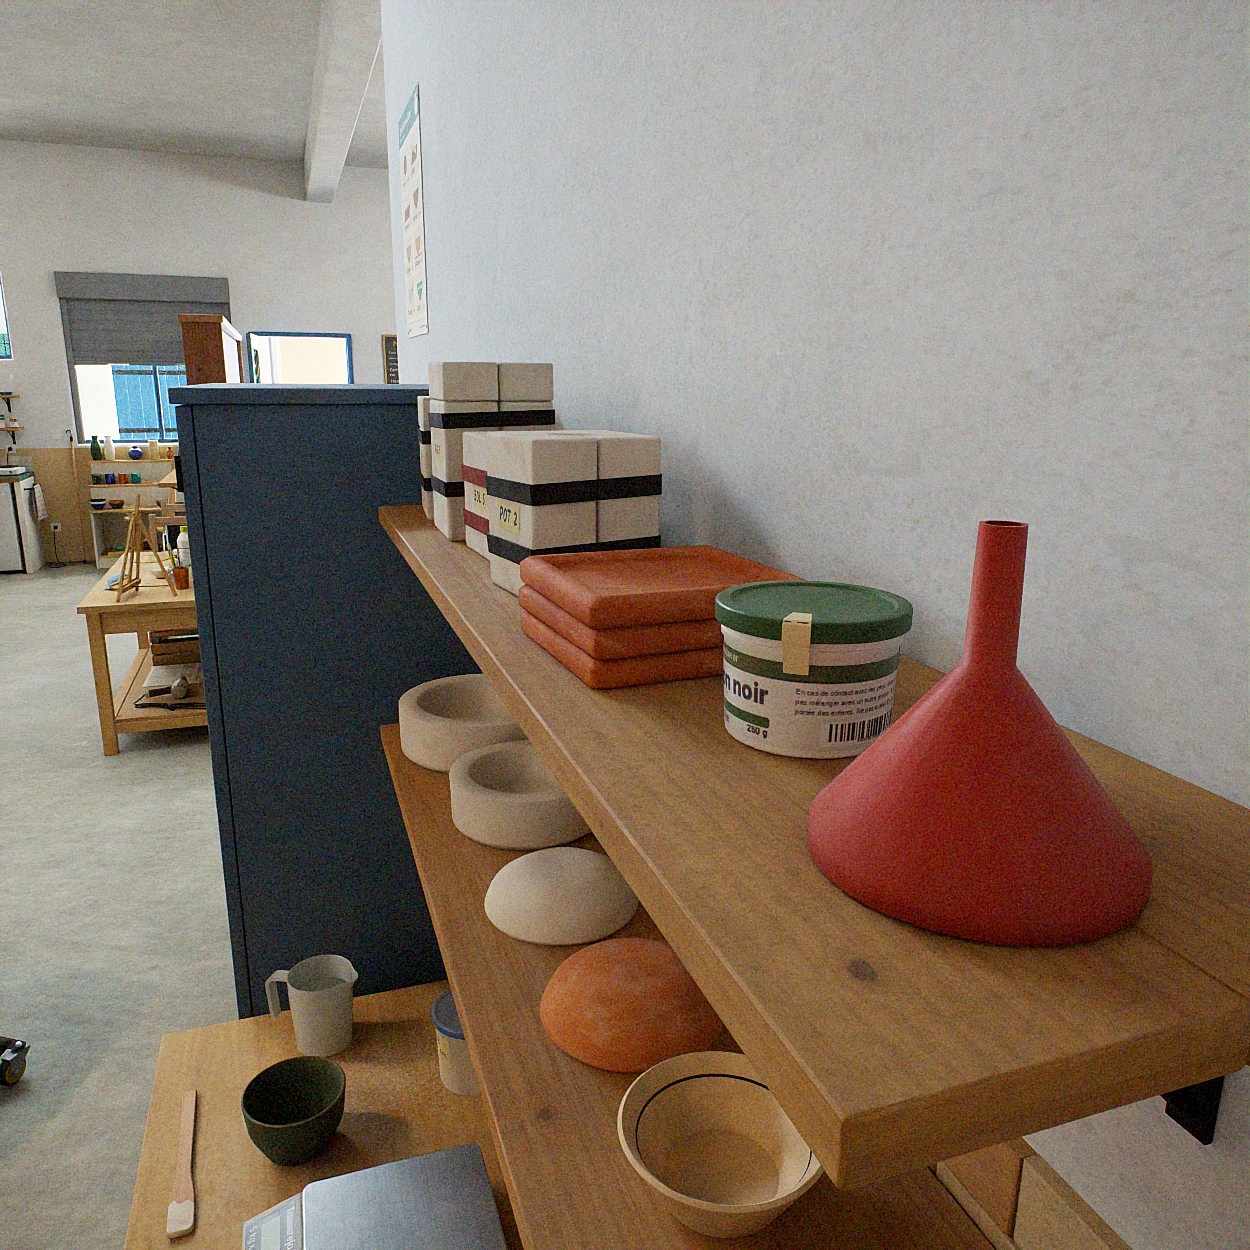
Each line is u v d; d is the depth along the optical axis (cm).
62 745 483.5
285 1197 115.0
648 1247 56.2
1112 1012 27.3
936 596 59.7
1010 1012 27.2
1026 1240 54.4
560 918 86.0
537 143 138.3
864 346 65.0
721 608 46.3
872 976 28.8
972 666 33.7
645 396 104.8
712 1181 59.7
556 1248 56.1
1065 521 49.3
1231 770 41.4
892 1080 24.6
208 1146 122.5
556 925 85.8
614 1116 66.2
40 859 369.7
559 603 58.9
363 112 763.5
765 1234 57.1
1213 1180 43.8
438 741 121.4
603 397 118.5
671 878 34.4
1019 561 32.5
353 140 854.2
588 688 55.4
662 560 69.3
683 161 90.8
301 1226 104.3
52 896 343.6
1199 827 38.7
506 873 91.9
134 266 918.1
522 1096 67.9
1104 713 47.8
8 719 519.2
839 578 70.2
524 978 81.3
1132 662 46.0
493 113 163.0
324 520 139.1
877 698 45.2
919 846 31.7
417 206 250.9
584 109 117.3
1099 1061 25.8
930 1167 62.4
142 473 949.4
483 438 90.7
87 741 489.0
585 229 120.3
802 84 70.0
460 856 101.9
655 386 101.8
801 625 43.0
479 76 171.1
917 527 61.0
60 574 896.7
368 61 527.3
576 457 73.0
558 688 55.4
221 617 137.6
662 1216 58.3
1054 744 32.7
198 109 758.9
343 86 573.1
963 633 57.5
